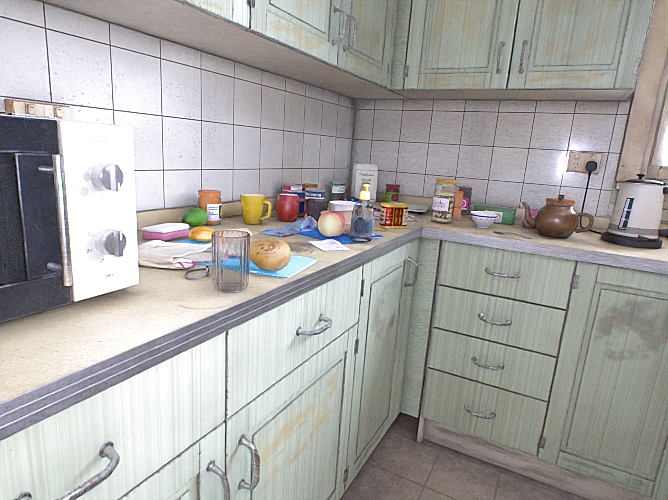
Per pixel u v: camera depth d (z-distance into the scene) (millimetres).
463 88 1717
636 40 1438
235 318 704
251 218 1403
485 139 2005
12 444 434
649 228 1454
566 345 1444
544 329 1468
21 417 429
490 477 1623
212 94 1386
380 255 1249
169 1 863
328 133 2079
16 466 441
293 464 1001
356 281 1146
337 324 1084
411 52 1787
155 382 587
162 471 627
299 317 907
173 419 629
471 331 1587
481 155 2026
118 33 1078
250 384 788
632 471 1421
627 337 1358
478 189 2059
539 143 1904
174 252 923
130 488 579
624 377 1381
